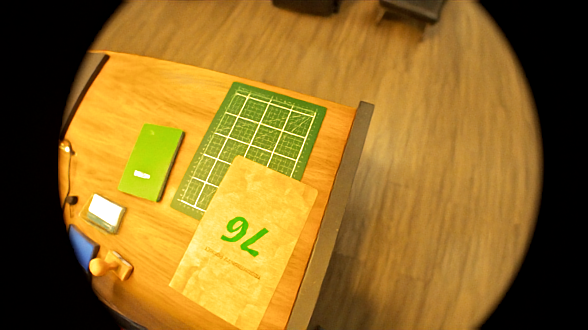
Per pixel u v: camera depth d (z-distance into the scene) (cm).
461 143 119.5
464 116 124.5
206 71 47.7
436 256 102.7
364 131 38.5
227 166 40.5
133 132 44.0
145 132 42.6
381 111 127.3
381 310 96.8
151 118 44.8
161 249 36.7
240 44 147.2
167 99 46.0
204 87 46.4
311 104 43.7
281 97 44.5
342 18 151.1
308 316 30.3
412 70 135.4
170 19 161.0
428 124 123.8
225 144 41.9
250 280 34.7
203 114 44.4
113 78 49.2
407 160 117.9
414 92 130.4
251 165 40.2
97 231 37.9
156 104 45.8
